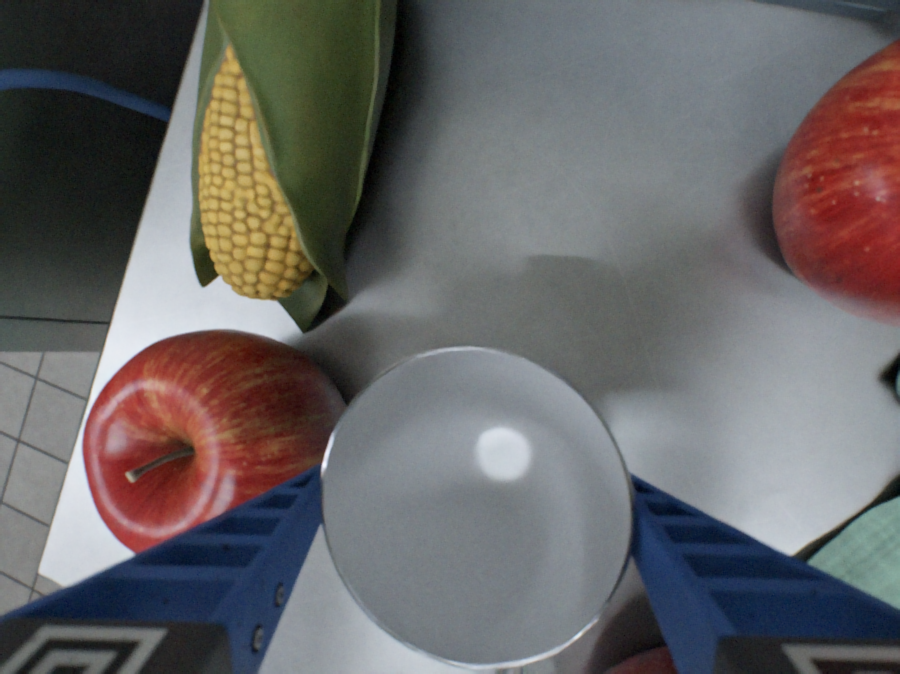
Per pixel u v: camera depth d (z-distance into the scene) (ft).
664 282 0.629
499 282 0.671
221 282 0.757
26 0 2.106
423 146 0.696
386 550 0.484
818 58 0.599
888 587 0.568
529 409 0.566
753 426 0.605
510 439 0.594
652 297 0.631
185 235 0.771
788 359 0.599
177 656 0.250
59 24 2.242
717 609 0.281
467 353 0.431
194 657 0.250
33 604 0.284
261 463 0.515
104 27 2.417
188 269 0.769
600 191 0.647
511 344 0.666
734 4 0.619
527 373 0.476
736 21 0.618
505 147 0.673
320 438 0.576
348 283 0.715
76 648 0.253
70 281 2.650
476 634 0.436
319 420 0.582
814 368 0.593
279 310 0.736
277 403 0.539
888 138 0.396
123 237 2.853
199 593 0.311
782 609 0.300
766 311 0.604
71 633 0.263
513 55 0.674
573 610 0.415
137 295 0.786
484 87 0.681
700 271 0.620
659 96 0.635
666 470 0.624
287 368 0.577
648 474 0.628
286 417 0.541
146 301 0.783
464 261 0.681
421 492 0.557
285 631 0.723
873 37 0.588
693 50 0.627
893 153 0.394
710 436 0.614
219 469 0.503
